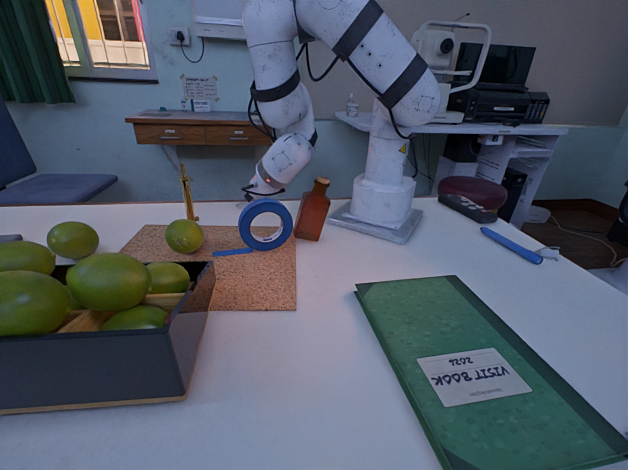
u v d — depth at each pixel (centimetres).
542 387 30.9
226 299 42.4
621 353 37.3
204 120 161.2
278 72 50.3
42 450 25.4
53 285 26.5
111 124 190.1
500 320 39.3
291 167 58.1
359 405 30.1
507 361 33.6
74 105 182.2
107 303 28.0
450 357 33.8
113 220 63.4
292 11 47.1
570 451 25.6
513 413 28.3
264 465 25.1
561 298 46.5
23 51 162.9
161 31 172.0
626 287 161.2
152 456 25.4
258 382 31.8
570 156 256.0
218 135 167.4
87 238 48.8
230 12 166.9
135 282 28.9
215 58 182.3
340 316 41.0
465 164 192.9
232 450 26.0
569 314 43.3
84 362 25.0
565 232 241.2
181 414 28.5
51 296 25.6
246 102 196.5
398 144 57.7
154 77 192.1
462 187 164.8
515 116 178.2
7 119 157.2
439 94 46.2
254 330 38.2
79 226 48.5
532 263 55.2
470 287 48.0
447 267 52.8
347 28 40.0
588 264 199.3
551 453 25.4
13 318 23.5
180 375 27.4
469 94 169.8
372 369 33.8
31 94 169.6
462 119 163.7
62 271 40.2
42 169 195.9
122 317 29.2
